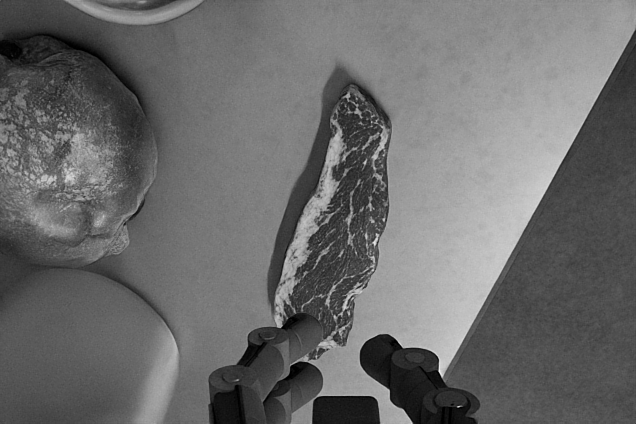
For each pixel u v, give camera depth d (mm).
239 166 372
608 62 314
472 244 373
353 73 336
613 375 1439
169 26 339
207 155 372
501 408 1533
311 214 369
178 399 470
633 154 1197
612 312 1363
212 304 423
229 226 392
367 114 335
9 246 354
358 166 350
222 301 421
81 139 324
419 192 363
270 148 364
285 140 360
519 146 341
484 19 314
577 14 306
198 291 420
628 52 314
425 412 239
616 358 1417
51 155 323
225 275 410
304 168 366
